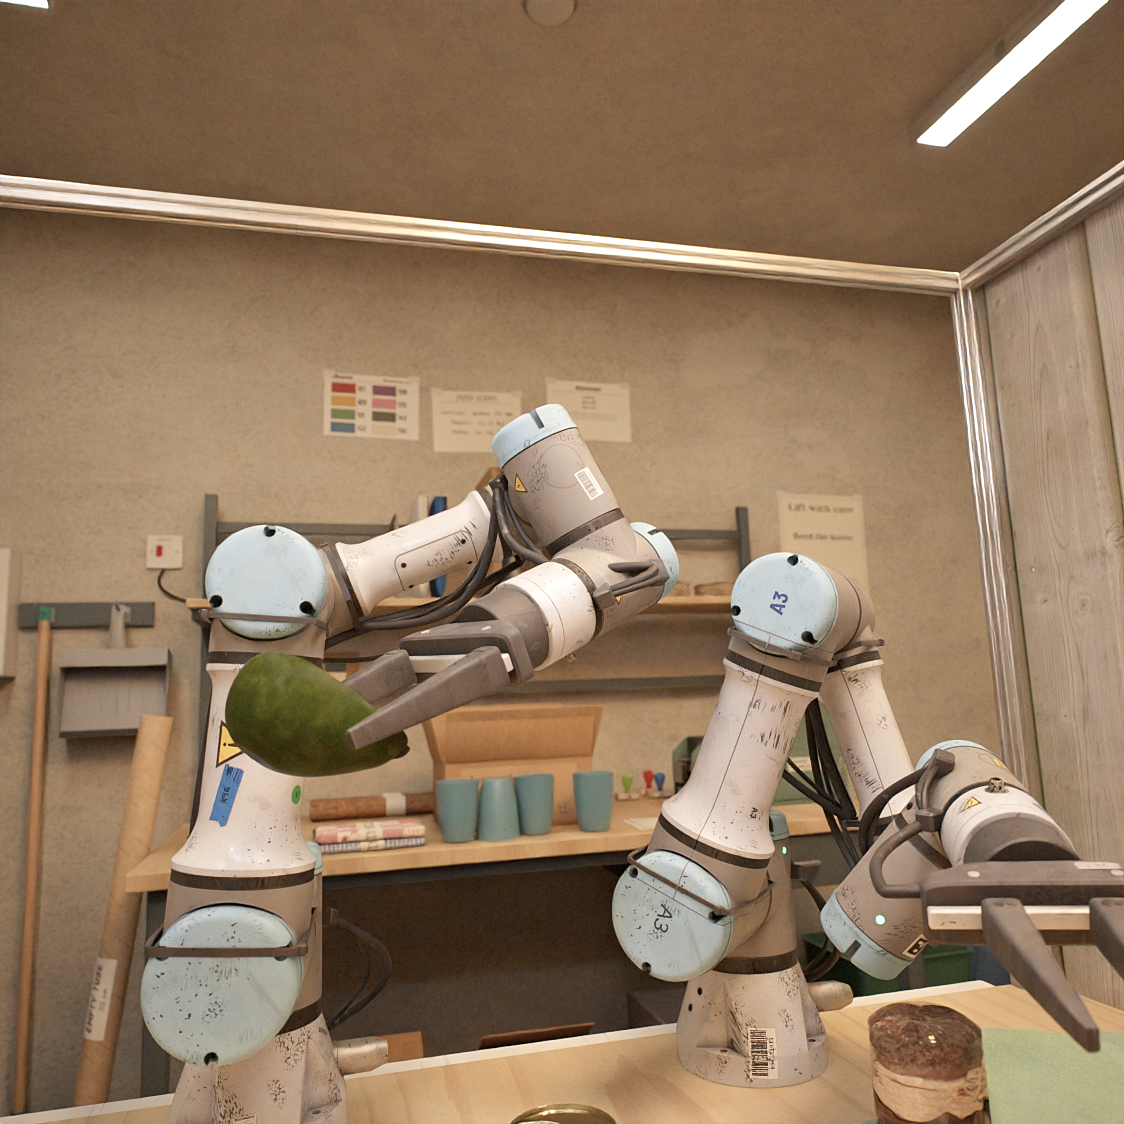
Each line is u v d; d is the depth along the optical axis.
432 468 2.512
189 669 2.260
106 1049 1.636
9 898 2.078
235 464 2.370
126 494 2.286
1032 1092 0.658
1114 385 0.852
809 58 1.924
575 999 2.385
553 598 0.572
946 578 2.914
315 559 0.576
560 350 2.675
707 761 0.666
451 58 1.884
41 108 1.989
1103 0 1.716
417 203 2.423
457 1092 0.720
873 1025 0.541
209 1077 0.631
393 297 2.561
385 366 2.522
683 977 0.631
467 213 2.481
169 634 2.260
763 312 2.888
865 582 2.828
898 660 2.817
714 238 2.669
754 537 2.749
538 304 2.679
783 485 2.806
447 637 0.548
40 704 2.095
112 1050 1.646
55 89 1.931
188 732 2.236
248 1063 0.627
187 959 0.519
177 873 0.550
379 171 2.271
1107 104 2.116
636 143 2.197
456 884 2.350
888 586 2.850
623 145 2.203
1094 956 0.872
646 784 2.414
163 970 0.515
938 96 2.058
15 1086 1.962
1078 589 0.892
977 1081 0.512
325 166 2.242
